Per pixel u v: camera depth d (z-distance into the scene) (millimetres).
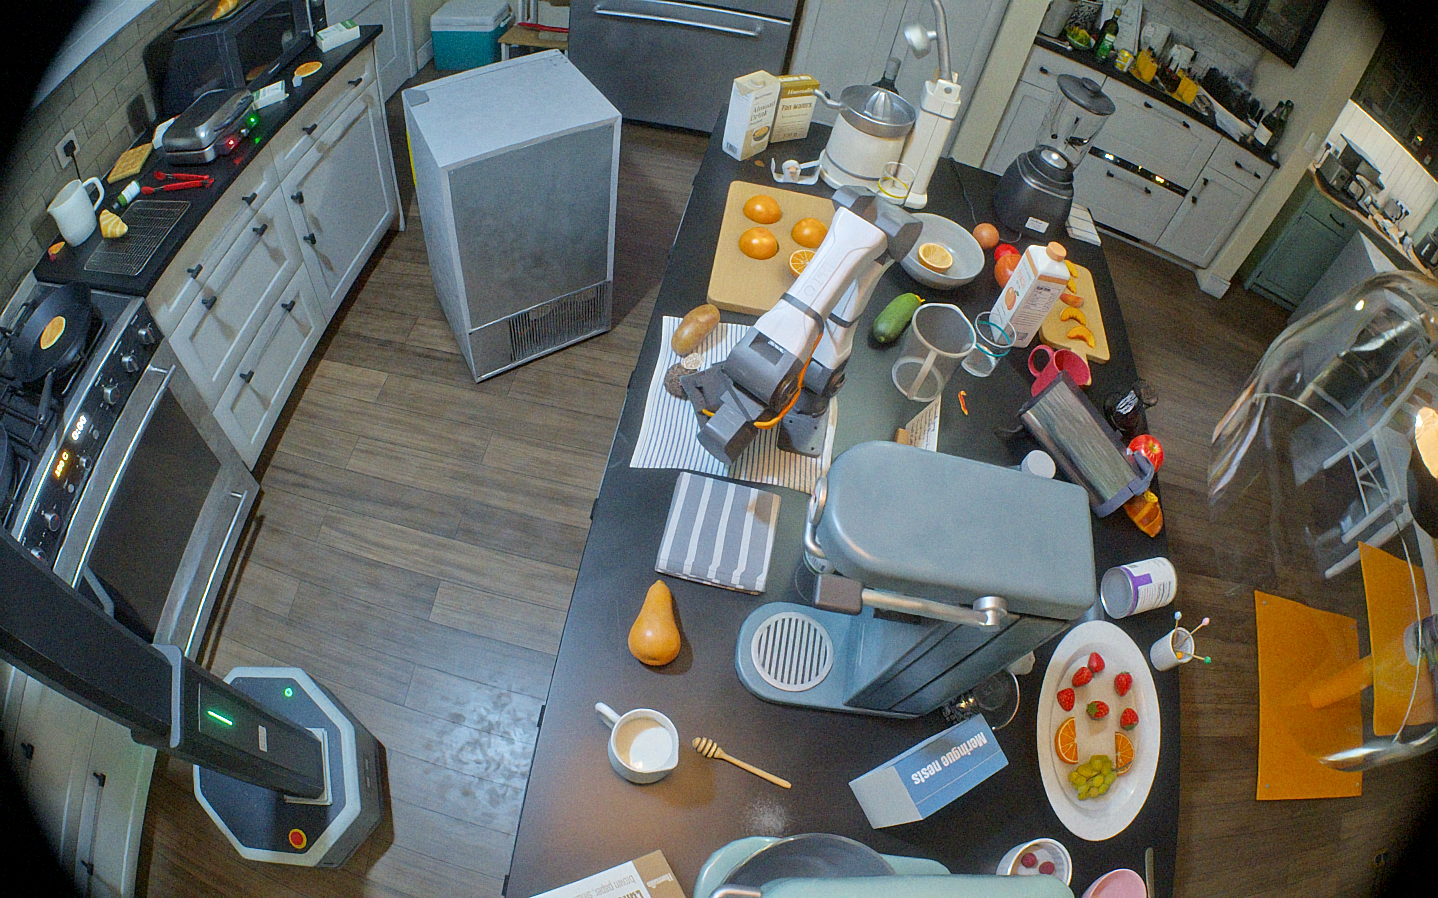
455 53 3119
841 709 921
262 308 1707
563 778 841
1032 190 1455
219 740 865
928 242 1448
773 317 836
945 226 1426
